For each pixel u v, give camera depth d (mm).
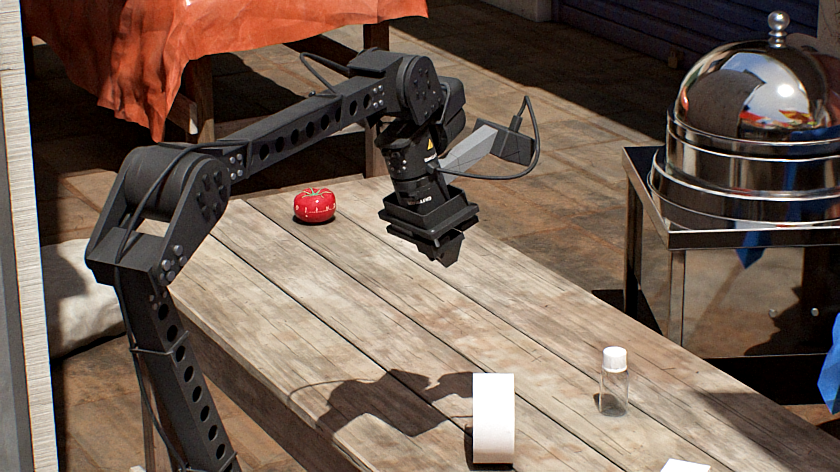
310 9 5310
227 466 1864
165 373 1771
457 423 2399
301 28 5303
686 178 4140
